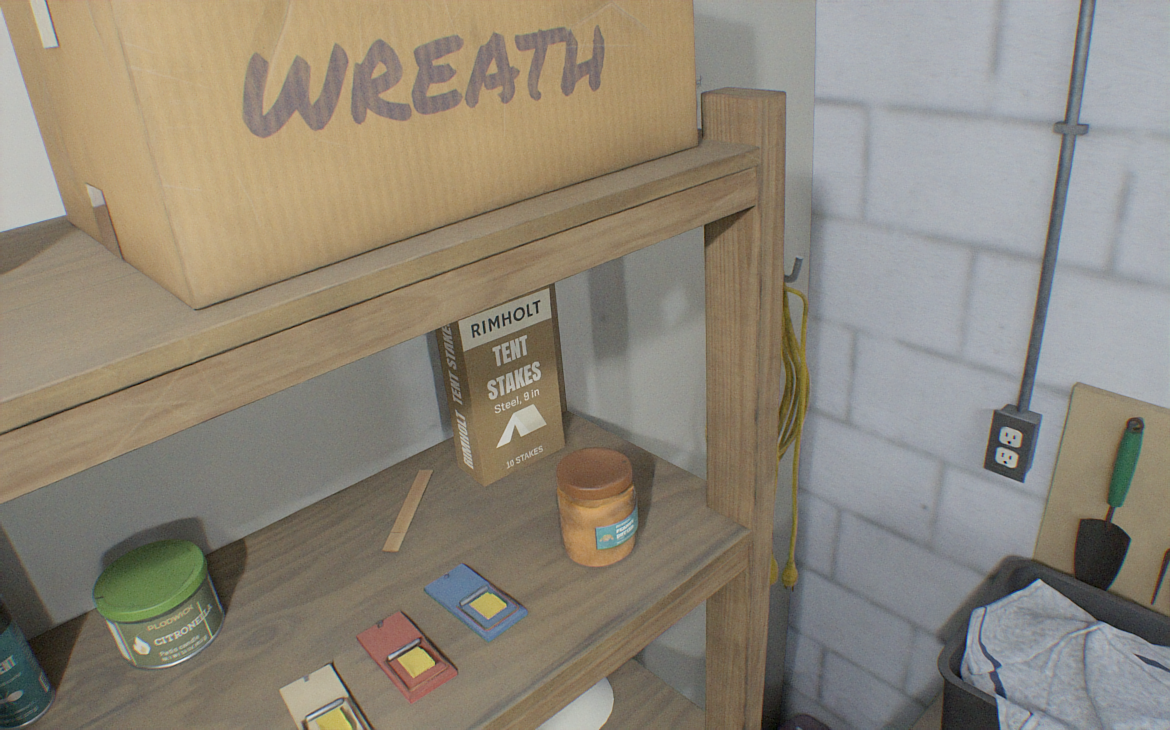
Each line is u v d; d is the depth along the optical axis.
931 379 1.367
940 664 1.009
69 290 0.471
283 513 0.903
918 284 1.325
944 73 1.164
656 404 1.297
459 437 0.935
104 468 0.755
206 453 0.822
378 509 0.901
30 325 0.422
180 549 0.743
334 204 0.451
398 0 0.442
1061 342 1.167
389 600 0.765
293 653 0.709
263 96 0.406
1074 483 1.202
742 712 0.937
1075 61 1.002
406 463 0.983
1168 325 1.040
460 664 0.685
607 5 0.548
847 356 1.492
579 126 0.562
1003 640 1.084
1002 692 1.013
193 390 0.399
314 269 0.454
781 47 1.255
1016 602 1.146
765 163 0.652
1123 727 0.900
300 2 0.404
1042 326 1.166
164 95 0.372
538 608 0.740
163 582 0.701
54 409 0.354
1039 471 1.263
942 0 1.126
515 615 0.726
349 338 0.451
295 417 0.880
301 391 0.876
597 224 0.553
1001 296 1.217
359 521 0.884
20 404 0.343
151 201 0.403
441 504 0.901
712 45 1.149
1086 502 1.197
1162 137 0.970
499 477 0.935
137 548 0.747
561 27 0.527
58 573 0.750
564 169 0.563
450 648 0.702
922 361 1.369
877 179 1.316
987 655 1.057
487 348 0.868
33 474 0.358
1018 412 1.238
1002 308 1.223
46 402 0.351
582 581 0.768
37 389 0.347
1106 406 1.125
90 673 0.699
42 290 0.477
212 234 0.408
